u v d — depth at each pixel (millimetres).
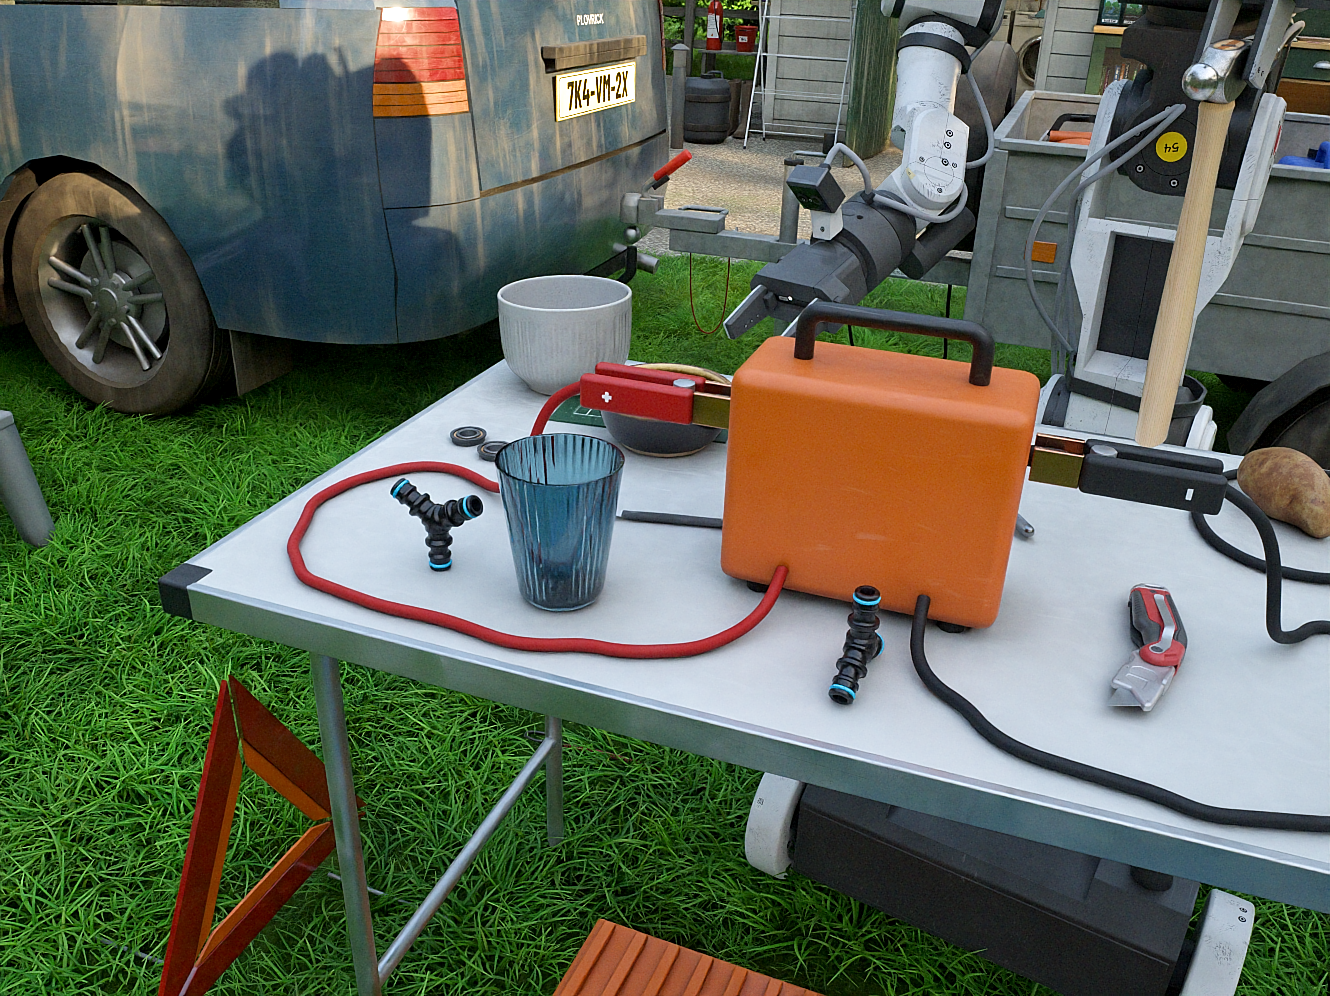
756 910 1411
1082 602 809
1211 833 592
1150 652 716
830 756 648
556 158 2776
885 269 1120
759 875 1474
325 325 2499
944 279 2795
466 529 882
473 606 778
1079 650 752
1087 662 739
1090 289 1173
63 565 2167
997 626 776
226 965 1283
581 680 703
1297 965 1336
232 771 1232
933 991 1310
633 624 764
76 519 2320
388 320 2495
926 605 742
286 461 2643
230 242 2460
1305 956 1354
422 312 2510
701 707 682
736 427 750
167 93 2358
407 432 1054
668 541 874
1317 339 2073
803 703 689
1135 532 914
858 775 646
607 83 2977
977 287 2240
